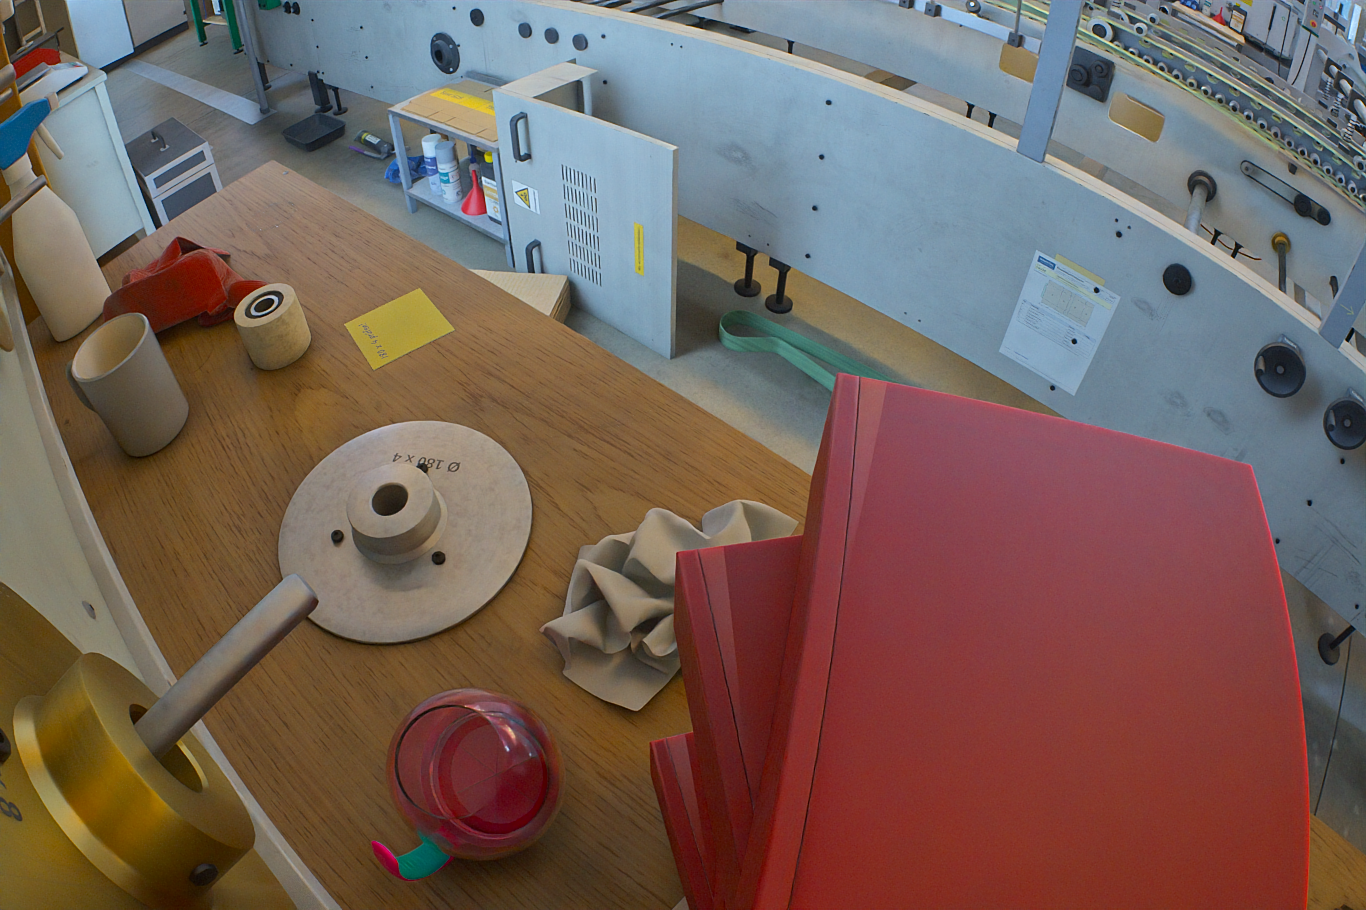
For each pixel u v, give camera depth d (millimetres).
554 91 1903
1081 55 1521
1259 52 3252
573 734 397
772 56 1565
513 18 1984
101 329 488
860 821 118
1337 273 1292
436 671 419
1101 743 123
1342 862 283
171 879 113
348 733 391
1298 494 1195
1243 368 1176
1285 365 1049
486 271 2049
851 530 157
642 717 404
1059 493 163
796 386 1906
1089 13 1943
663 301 1833
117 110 3810
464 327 610
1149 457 170
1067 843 111
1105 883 105
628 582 421
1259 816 106
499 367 579
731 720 176
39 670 140
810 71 1508
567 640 402
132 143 1881
